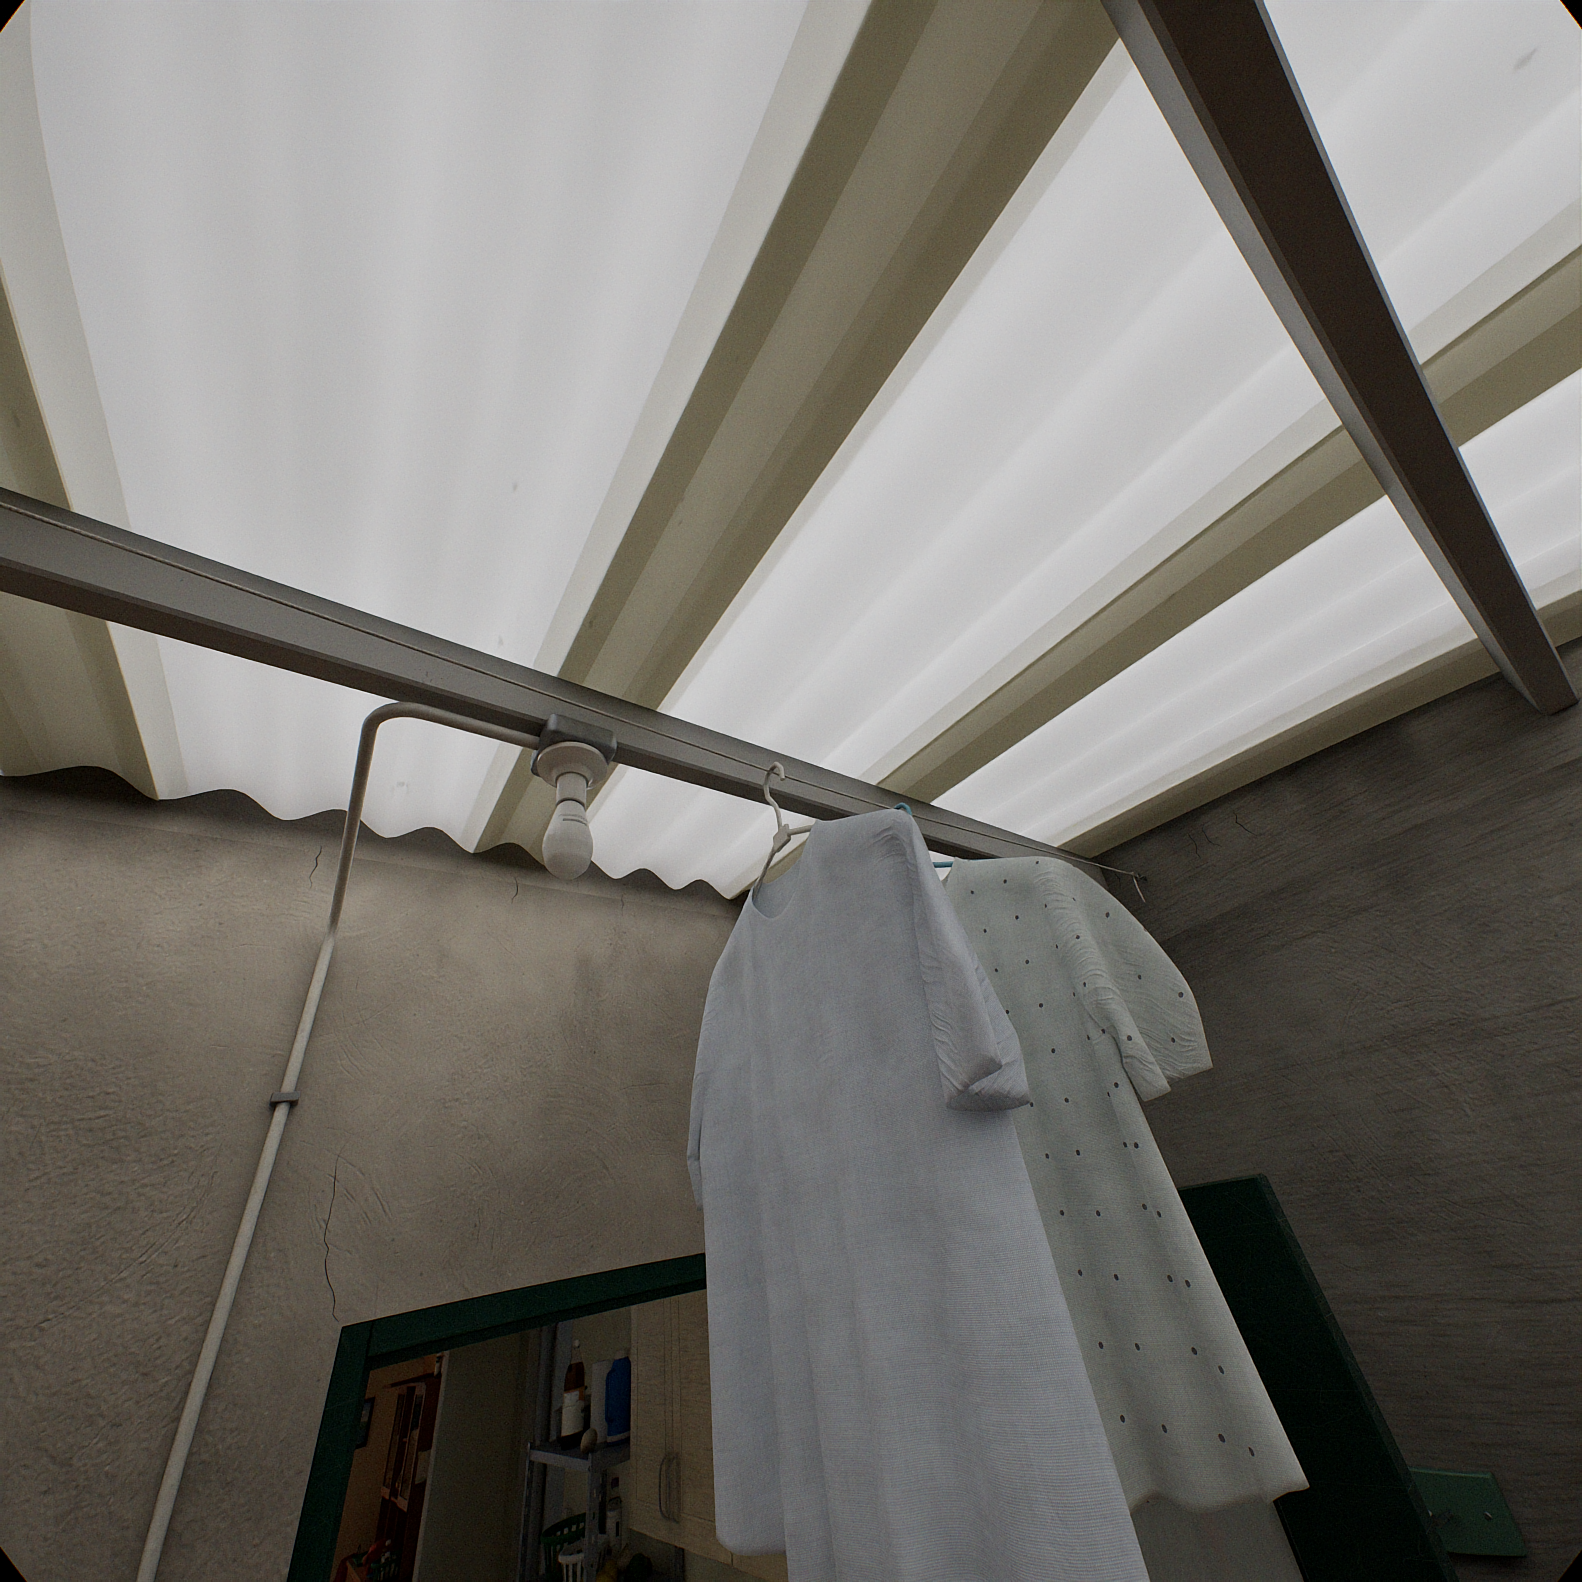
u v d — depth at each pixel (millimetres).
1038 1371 425
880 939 605
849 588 798
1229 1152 1252
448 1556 3848
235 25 392
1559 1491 892
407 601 759
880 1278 515
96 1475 702
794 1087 664
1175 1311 594
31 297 489
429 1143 987
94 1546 680
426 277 518
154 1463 725
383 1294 881
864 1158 561
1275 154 411
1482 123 489
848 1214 546
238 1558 727
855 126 452
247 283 491
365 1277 879
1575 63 457
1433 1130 1046
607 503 669
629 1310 3202
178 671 823
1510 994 1009
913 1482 456
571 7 391
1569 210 545
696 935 1463
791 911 738
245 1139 877
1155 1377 585
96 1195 789
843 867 678
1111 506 756
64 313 504
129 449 598
